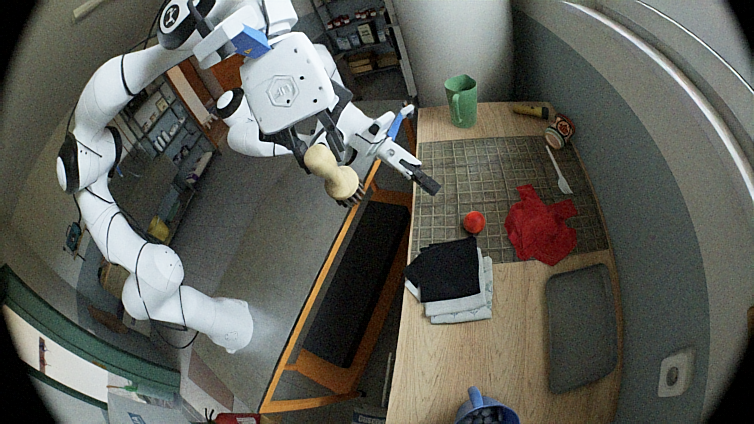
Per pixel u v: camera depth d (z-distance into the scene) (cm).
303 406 60.9
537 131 77.0
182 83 377.0
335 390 97.3
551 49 68.9
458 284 53.3
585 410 23.2
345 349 102.3
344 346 103.3
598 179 54.5
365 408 99.0
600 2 29.9
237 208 240.4
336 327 110.4
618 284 38.7
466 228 61.2
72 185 15.1
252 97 25.2
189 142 278.5
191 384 121.8
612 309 35.0
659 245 24.2
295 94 25.5
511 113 86.1
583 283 43.7
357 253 133.5
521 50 105.7
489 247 58.9
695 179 12.8
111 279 127.8
